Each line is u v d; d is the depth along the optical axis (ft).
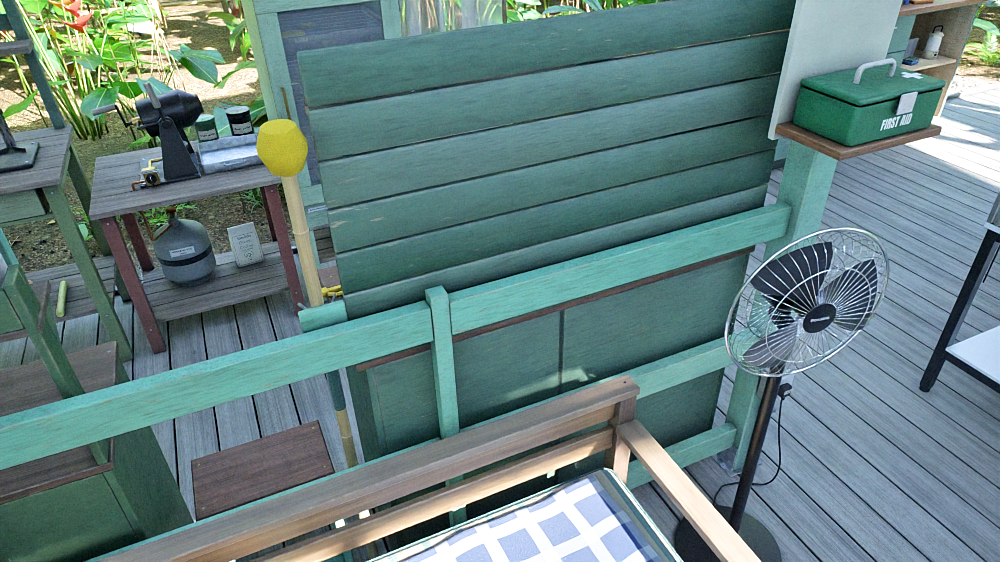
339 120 3.862
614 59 4.462
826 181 5.552
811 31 4.565
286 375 4.364
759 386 6.667
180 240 9.552
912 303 9.985
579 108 4.512
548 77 4.293
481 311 4.794
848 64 4.876
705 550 6.556
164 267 9.777
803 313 4.762
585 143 4.680
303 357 4.348
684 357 6.173
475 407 5.675
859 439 7.813
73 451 4.493
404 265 4.560
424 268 4.643
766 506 7.078
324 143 3.894
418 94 3.986
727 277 6.221
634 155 4.921
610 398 5.413
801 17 4.465
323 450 5.823
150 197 8.426
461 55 3.973
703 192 5.422
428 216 4.443
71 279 9.548
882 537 6.737
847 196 12.889
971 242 11.377
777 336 4.861
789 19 4.885
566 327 5.647
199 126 9.579
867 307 4.785
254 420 8.317
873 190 13.070
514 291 4.830
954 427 7.930
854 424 8.010
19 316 3.693
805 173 5.468
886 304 9.980
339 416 5.170
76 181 9.389
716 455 7.651
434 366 4.973
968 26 14.185
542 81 4.289
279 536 4.745
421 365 5.176
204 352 9.448
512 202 4.673
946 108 16.673
